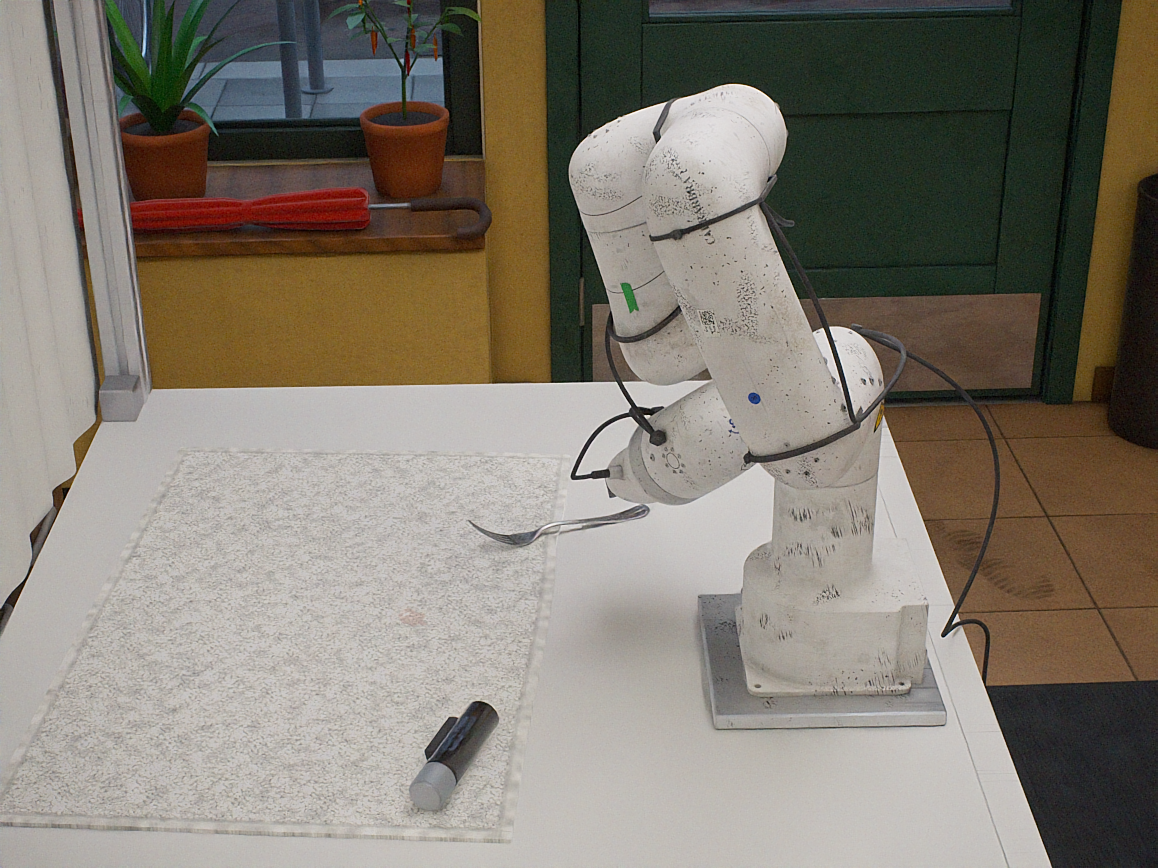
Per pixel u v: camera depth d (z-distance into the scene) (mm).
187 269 3214
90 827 1351
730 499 1784
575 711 1477
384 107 3397
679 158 1245
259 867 1313
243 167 3514
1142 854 2562
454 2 3432
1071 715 2853
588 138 1382
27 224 1709
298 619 1593
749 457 1329
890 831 1342
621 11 3440
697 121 1276
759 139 1294
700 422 1427
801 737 1444
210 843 1336
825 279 3703
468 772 1401
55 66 1839
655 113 1352
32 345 1745
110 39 3206
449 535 1719
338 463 1848
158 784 1391
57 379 1790
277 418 1948
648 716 1470
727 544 1708
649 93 3514
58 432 1805
